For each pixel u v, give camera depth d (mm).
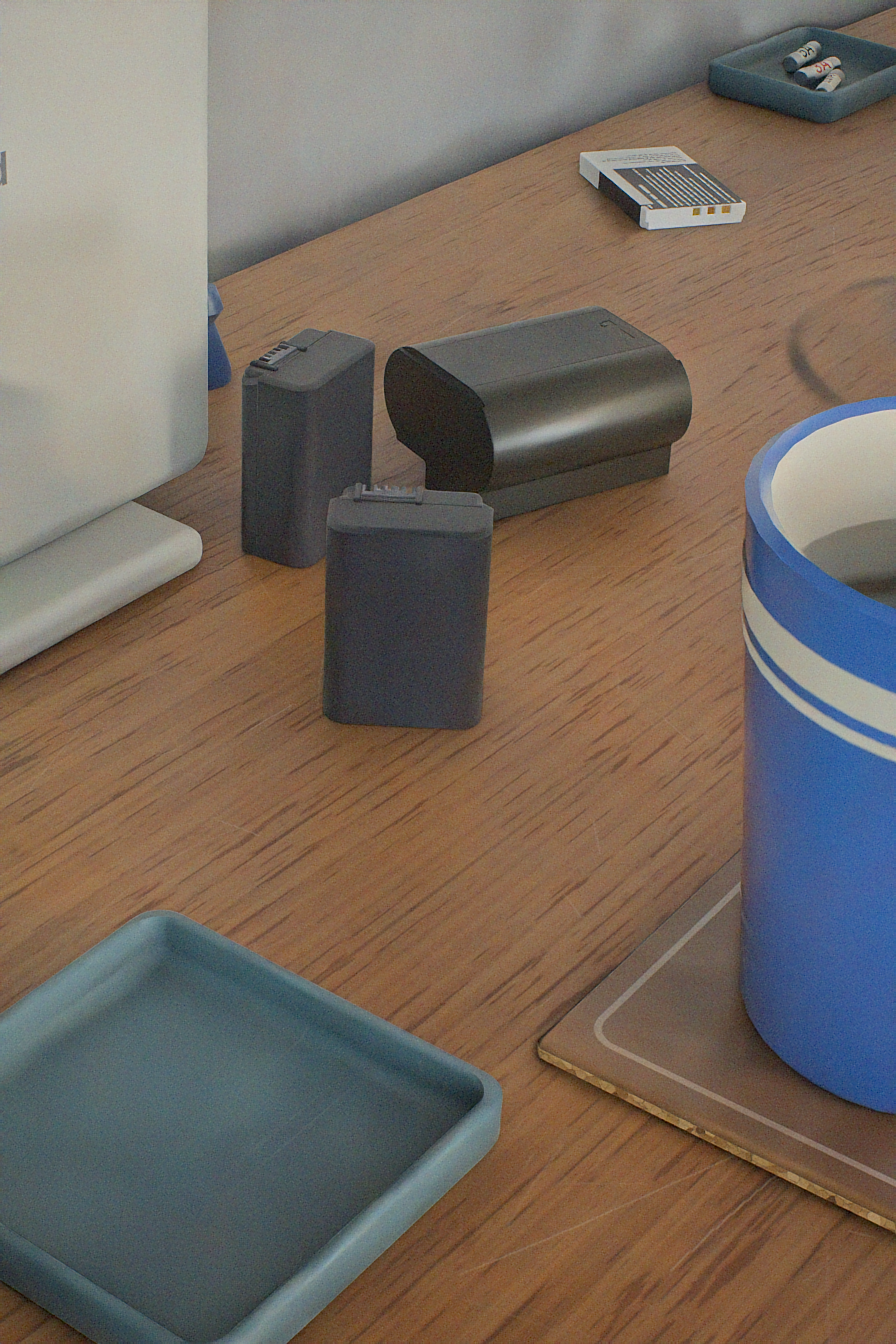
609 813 439
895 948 340
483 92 752
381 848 427
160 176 477
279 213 691
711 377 605
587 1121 367
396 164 729
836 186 734
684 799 444
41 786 439
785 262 676
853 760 325
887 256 685
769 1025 371
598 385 527
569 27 777
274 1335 318
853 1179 351
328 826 432
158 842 425
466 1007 390
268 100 666
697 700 473
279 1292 318
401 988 394
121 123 461
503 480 521
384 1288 335
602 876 422
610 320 552
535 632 493
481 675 456
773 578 326
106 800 436
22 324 461
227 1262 334
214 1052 373
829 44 847
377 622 447
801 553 321
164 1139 356
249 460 502
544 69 775
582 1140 364
